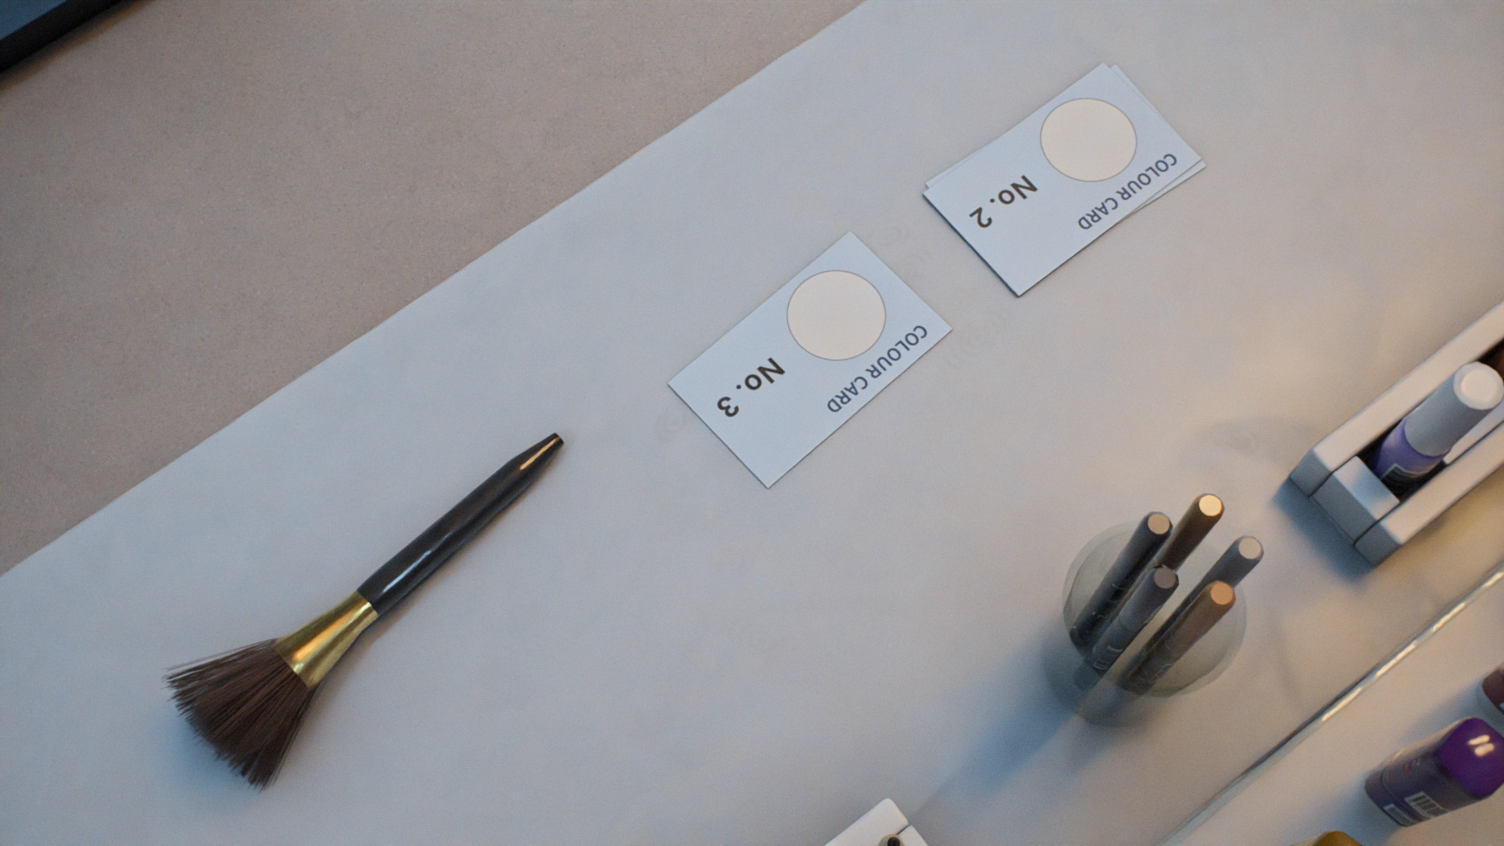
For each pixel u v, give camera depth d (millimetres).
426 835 581
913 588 605
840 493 619
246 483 630
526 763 588
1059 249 649
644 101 1731
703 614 605
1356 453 586
